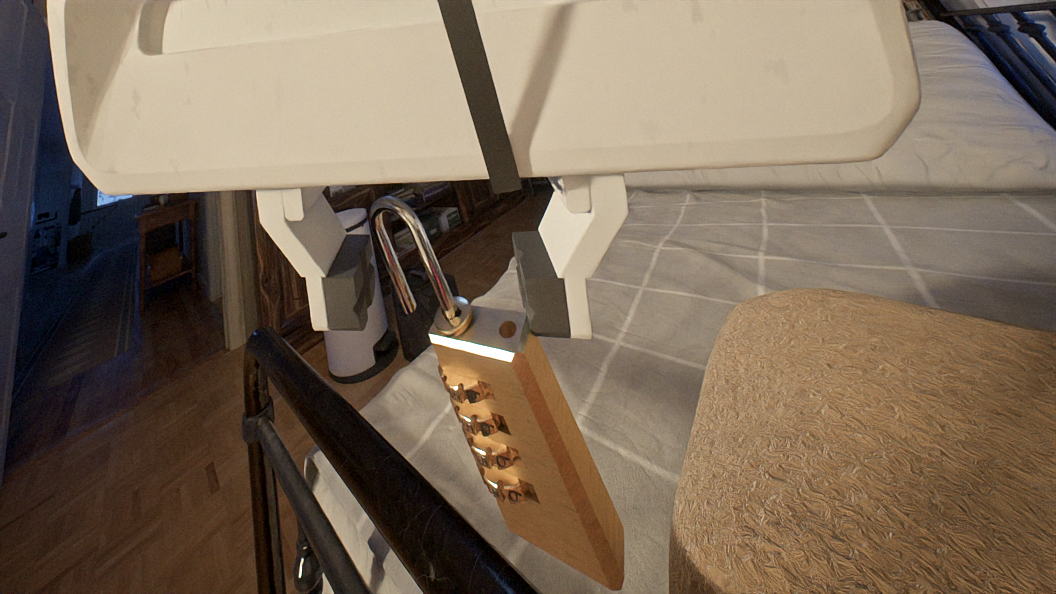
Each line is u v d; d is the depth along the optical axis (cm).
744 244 64.8
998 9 79.1
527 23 6.9
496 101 6.6
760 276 55.2
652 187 99.8
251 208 178.0
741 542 15.2
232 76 8.1
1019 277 43.2
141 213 324.6
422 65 7.3
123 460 125.9
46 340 273.7
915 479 15.0
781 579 13.8
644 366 44.8
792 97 6.1
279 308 163.3
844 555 13.6
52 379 204.1
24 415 173.6
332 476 41.5
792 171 76.4
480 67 6.4
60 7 8.1
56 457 136.9
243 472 107.6
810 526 14.7
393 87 7.4
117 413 154.1
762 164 6.4
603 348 49.3
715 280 57.4
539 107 6.9
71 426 154.4
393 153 7.4
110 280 428.1
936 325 22.0
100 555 93.8
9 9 131.0
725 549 15.3
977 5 97.0
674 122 6.5
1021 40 91.4
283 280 169.1
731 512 16.3
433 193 256.4
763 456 18.0
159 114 8.4
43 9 184.8
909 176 63.6
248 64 8.0
